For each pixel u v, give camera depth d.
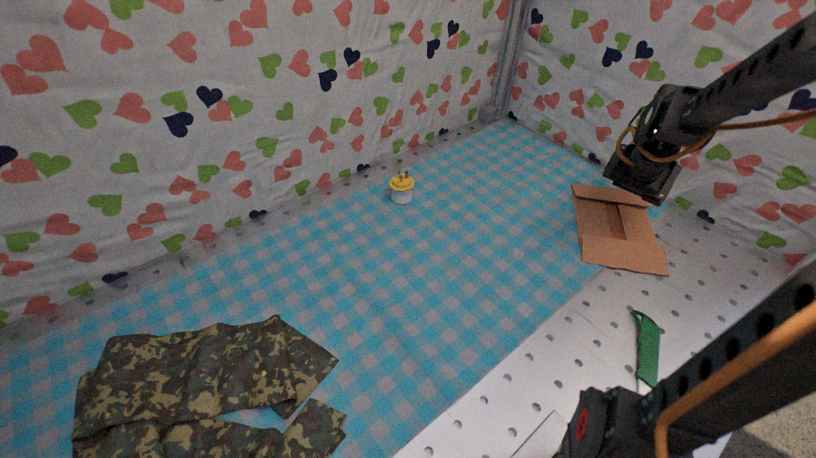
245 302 0.620
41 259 0.557
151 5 0.469
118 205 0.582
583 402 0.365
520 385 0.529
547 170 0.886
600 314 0.613
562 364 0.552
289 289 0.639
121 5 0.452
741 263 0.693
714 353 0.232
